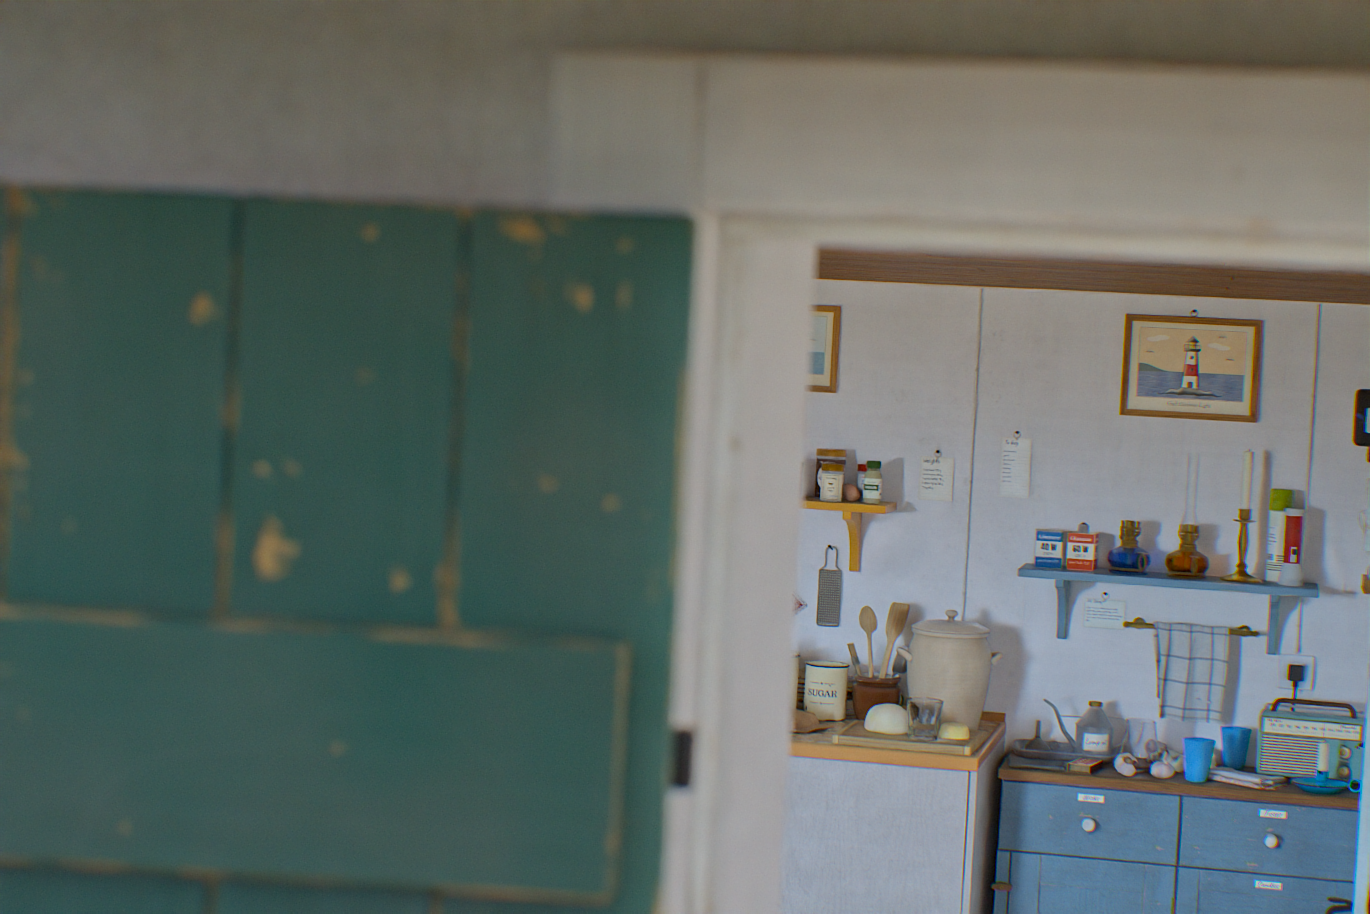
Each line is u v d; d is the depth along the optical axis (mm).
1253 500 6132
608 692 1064
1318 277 4574
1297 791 5806
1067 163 1071
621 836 1086
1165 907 5855
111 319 1091
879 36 1110
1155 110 1062
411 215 1081
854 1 1112
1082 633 6237
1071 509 6234
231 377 1090
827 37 1116
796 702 6202
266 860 1075
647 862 1086
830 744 5773
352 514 1088
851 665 6371
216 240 1087
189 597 1093
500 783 1068
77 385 1092
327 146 1170
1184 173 1060
